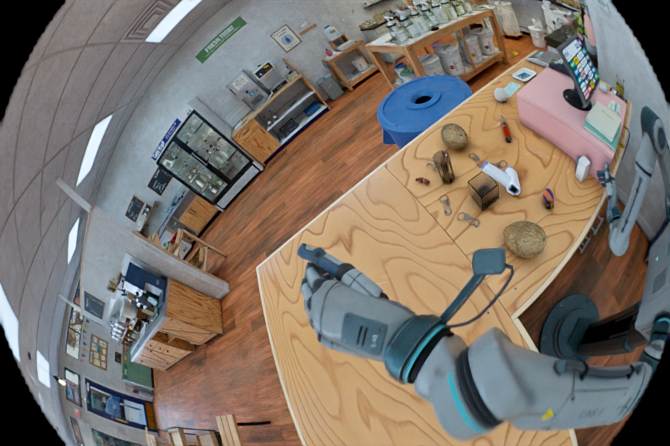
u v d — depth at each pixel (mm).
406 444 397
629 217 172
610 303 557
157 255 2167
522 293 458
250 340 2288
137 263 2073
